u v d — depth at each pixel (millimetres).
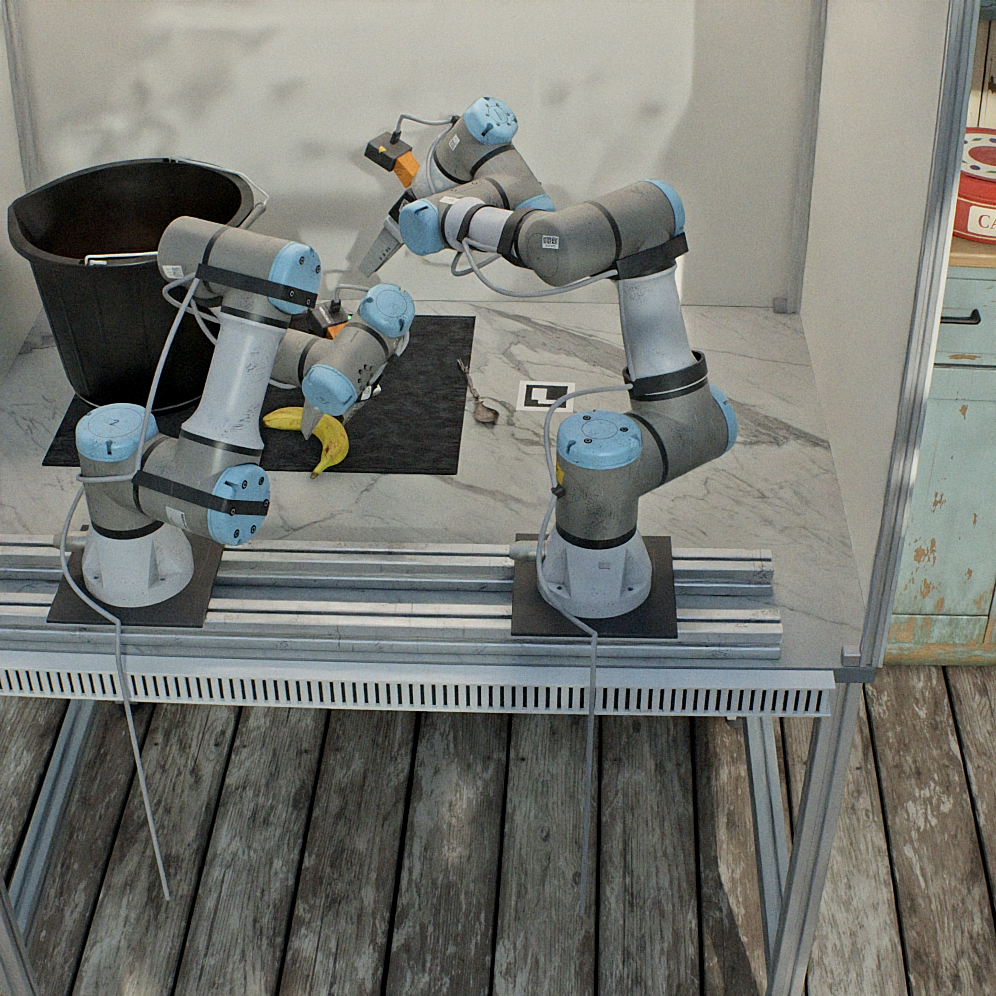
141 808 2782
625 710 1849
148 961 2510
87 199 2303
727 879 2651
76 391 2276
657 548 1941
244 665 1852
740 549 1949
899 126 1730
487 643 1853
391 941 2601
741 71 2281
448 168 1968
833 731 1922
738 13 2230
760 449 2190
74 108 2347
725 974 2491
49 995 2449
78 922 2573
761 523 2058
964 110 1446
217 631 1866
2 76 2265
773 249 2444
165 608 1856
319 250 2475
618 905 2609
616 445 1746
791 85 2289
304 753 2895
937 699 2991
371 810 2783
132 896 2620
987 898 2596
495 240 1790
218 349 1740
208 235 1747
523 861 2689
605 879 2655
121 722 2958
